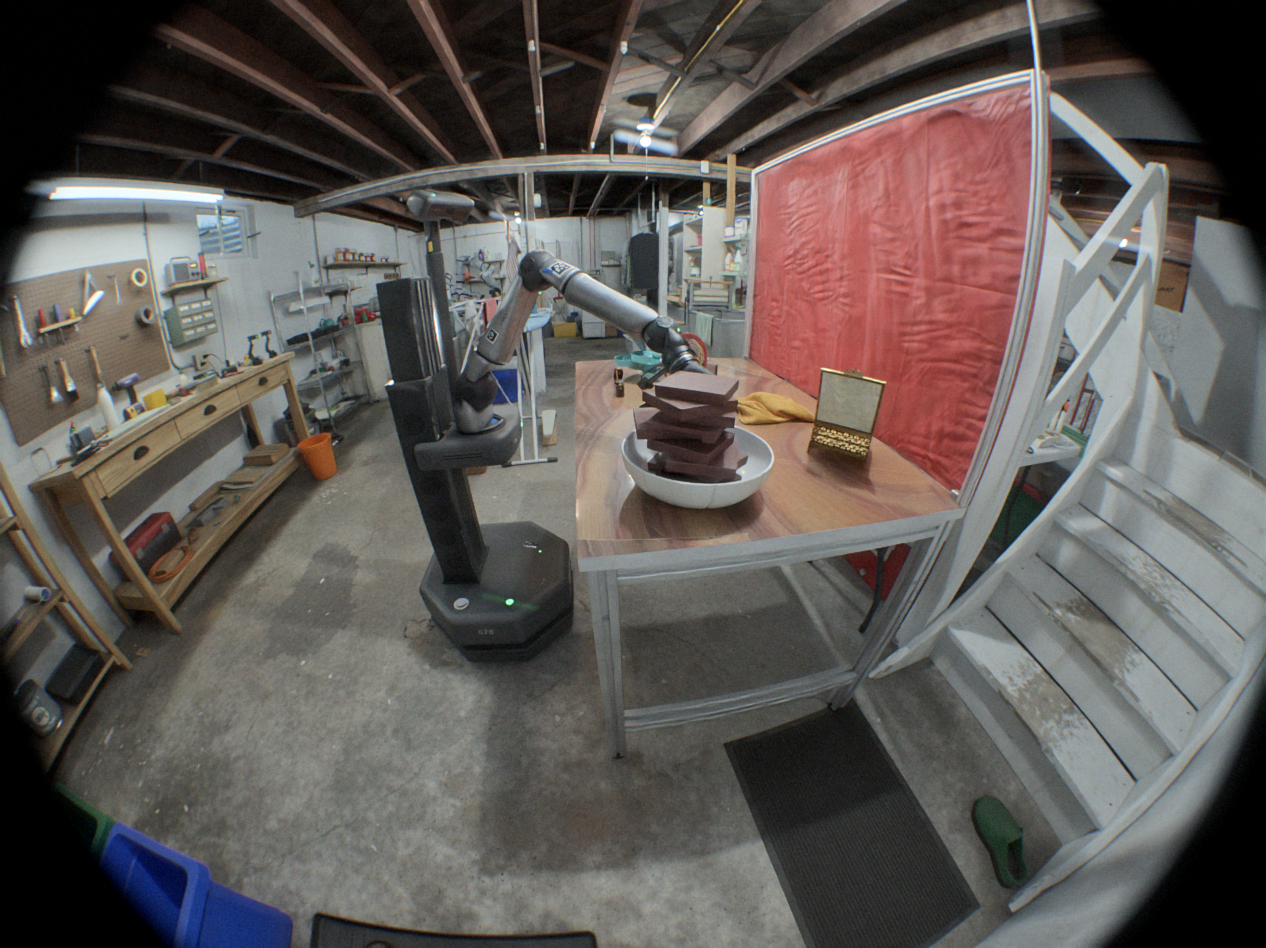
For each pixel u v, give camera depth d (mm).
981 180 432
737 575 1566
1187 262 1015
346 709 948
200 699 798
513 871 629
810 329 1131
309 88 971
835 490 669
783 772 851
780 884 591
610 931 519
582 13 1008
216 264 1597
